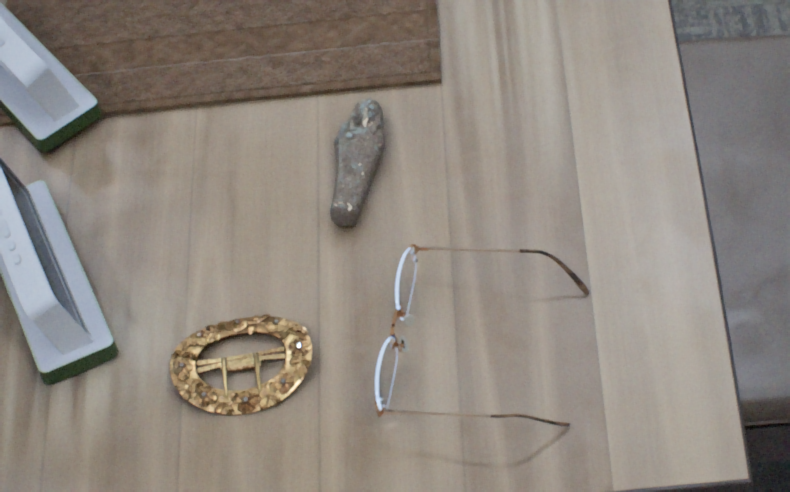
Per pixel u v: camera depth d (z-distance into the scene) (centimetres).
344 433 118.0
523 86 134.7
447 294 123.9
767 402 149.5
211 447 118.4
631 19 137.8
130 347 124.0
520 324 121.8
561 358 119.8
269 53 139.0
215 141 134.7
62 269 126.4
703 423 115.5
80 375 123.0
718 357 118.4
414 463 116.1
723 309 120.8
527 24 138.6
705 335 119.6
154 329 124.7
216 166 133.1
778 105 168.2
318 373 121.1
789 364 150.8
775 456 156.1
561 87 134.3
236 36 140.5
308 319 123.9
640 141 130.3
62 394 122.2
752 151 165.1
